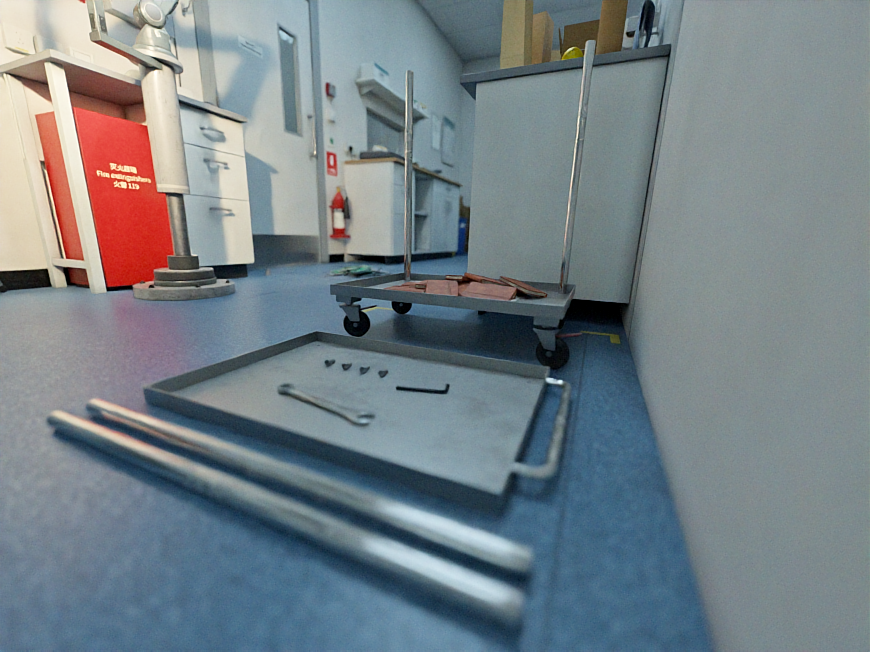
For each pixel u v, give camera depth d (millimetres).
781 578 198
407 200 1248
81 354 835
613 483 442
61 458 460
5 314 1185
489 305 825
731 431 285
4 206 1578
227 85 2407
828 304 189
